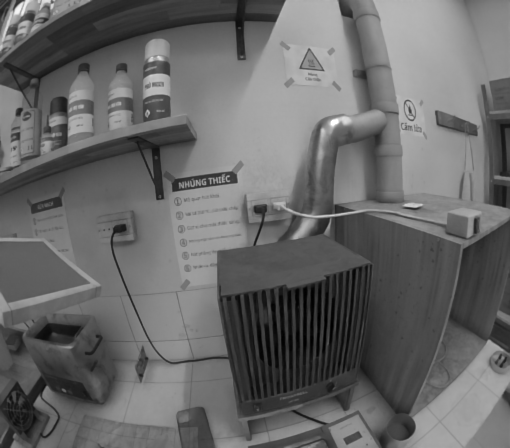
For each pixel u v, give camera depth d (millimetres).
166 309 623
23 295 146
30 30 243
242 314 311
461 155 787
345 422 316
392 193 587
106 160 524
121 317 597
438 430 251
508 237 349
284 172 629
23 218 468
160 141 486
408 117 684
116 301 587
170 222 590
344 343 357
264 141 605
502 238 374
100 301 575
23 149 345
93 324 485
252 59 559
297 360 435
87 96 362
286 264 387
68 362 358
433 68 683
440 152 747
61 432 250
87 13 285
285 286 313
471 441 415
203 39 521
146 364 598
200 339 659
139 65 497
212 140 578
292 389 360
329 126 525
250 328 351
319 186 549
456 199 551
